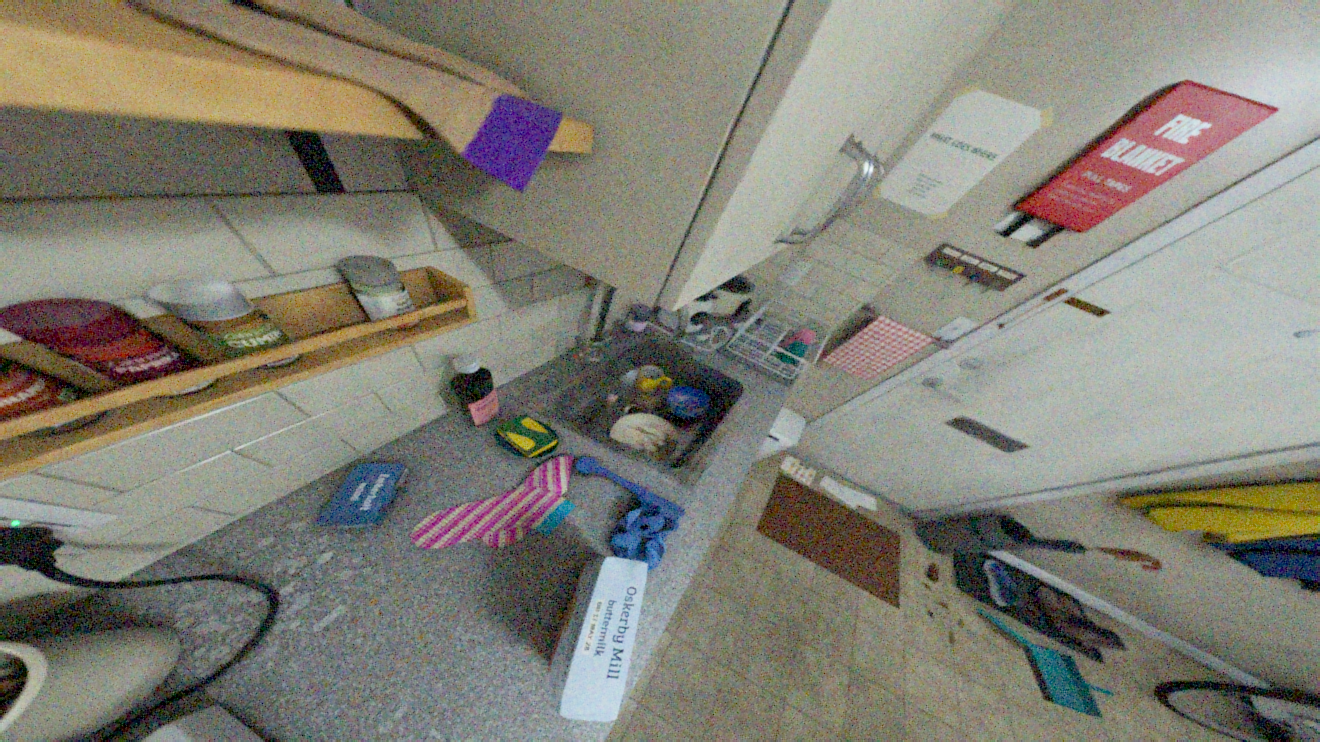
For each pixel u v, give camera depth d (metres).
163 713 0.320
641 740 0.948
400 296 0.340
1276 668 1.528
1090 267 0.854
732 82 0.164
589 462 0.614
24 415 0.198
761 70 0.161
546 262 0.556
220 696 0.336
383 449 0.558
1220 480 1.080
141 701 0.320
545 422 0.689
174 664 0.340
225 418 0.342
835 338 1.325
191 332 0.267
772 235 0.397
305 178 0.265
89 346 0.205
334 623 0.396
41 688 0.248
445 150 0.273
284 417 0.392
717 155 0.190
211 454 0.357
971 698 1.271
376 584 0.431
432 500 0.522
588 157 0.224
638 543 0.558
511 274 0.513
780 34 0.147
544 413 0.700
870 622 1.376
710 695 1.063
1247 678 1.637
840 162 0.397
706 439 0.791
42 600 0.332
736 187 0.198
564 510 0.564
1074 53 0.658
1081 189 0.754
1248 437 0.969
